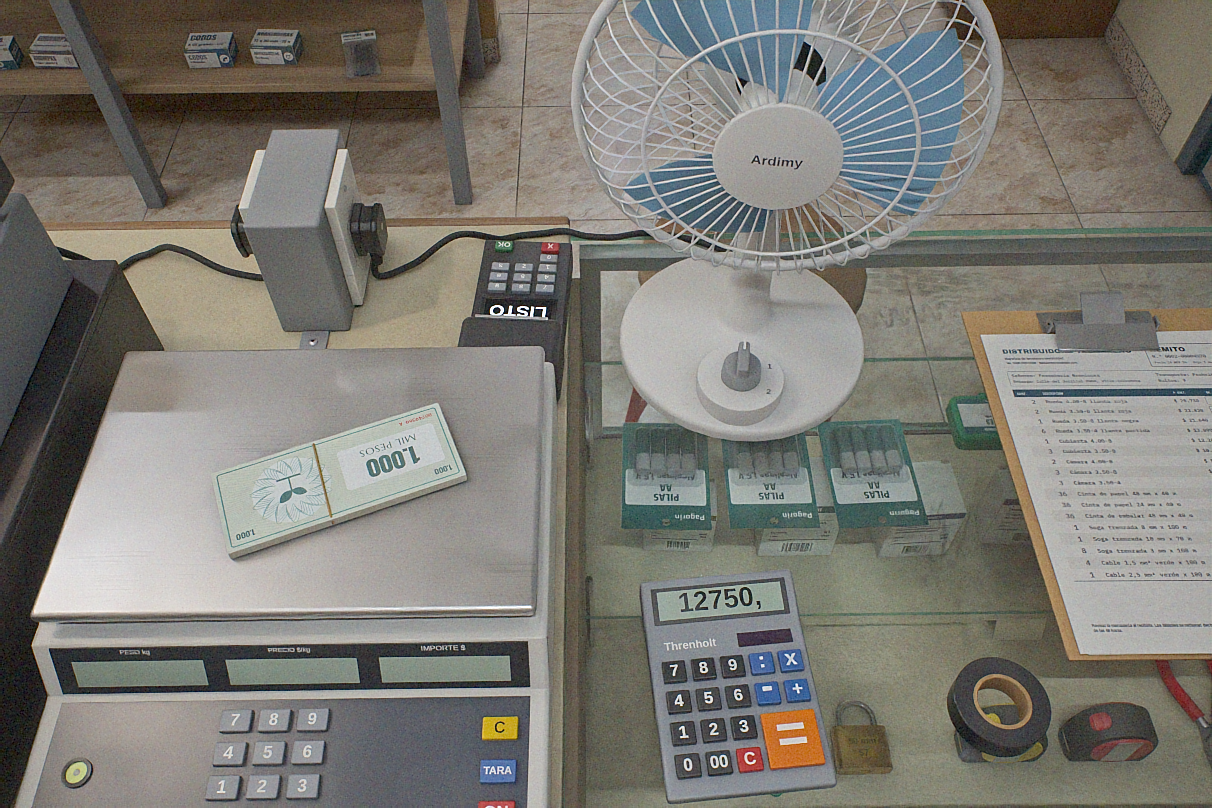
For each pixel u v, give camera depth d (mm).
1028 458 803
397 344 887
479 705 638
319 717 631
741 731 659
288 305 868
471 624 632
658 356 847
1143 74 2567
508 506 658
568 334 896
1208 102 2311
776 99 592
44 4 2359
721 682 683
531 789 610
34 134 2547
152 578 628
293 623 633
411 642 627
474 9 2523
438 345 886
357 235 863
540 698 641
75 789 611
